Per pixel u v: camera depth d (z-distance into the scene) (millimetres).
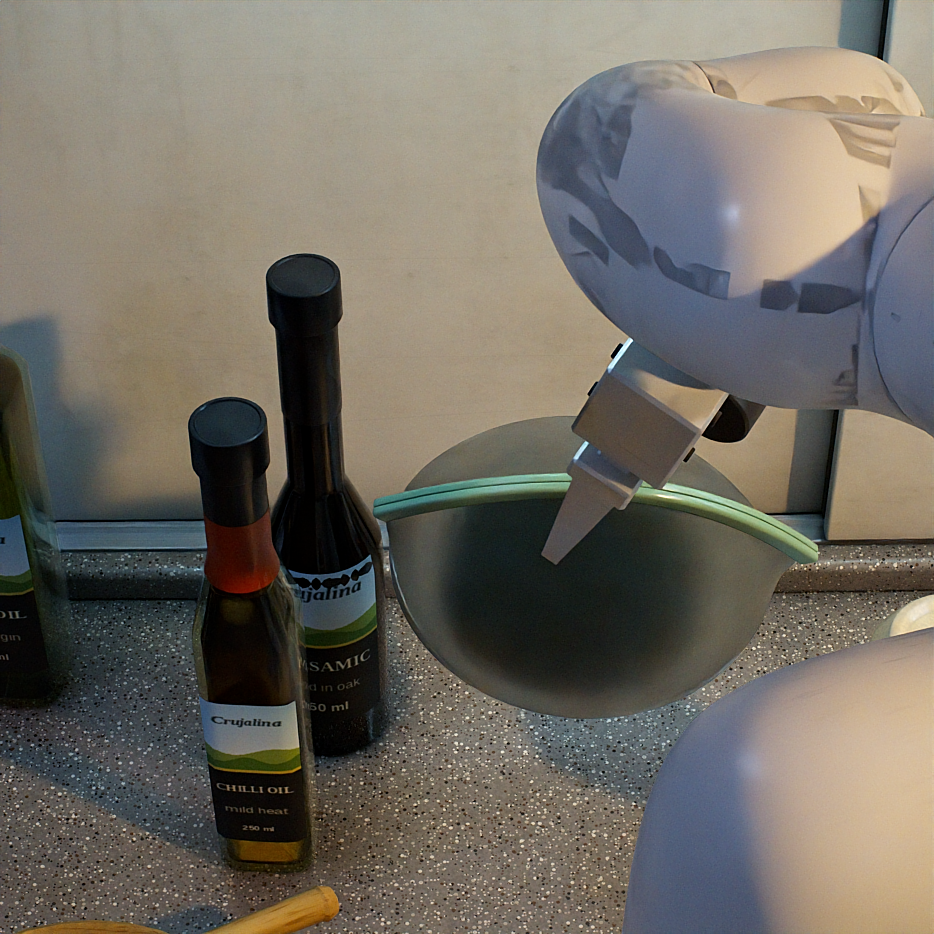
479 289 1145
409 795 1135
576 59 1055
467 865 1101
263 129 1080
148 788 1139
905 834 493
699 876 509
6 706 1180
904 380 573
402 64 1056
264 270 1136
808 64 691
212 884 1093
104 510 1245
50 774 1145
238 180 1099
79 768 1149
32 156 1088
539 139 1085
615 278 643
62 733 1166
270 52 1051
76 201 1106
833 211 583
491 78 1062
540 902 1084
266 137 1083
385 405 1196
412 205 1110
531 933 1070
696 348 608
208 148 1087
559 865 1101
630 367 770
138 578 1227
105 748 1159
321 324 986
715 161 600
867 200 586
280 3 1034
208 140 1084
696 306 597
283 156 1090
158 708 1179
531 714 1175
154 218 1114
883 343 580
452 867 1100
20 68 1055
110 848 1110
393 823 1121
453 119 1077
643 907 540
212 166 1094
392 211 1113
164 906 1083
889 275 577
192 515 1248
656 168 618
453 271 1137
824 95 683
